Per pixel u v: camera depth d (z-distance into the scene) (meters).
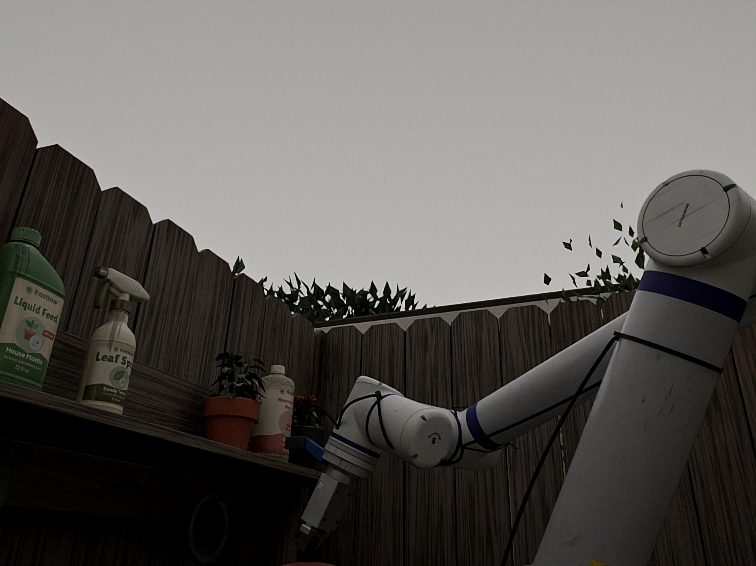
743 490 1.397
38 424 0.887
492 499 1.594
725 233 0.653
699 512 1.412
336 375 1.916
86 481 0.998
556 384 0.963
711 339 0.680
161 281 1.319
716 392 1.498
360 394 1.126
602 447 0.705
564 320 1.712
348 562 1.669
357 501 1.728
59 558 1.001
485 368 1.743
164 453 1.113
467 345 1.792
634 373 0.701
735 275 0.680
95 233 1.169
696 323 0.680
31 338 0.815
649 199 0.735
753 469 1.406
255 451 1.331
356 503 1.727
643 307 0.719
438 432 1.013
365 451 1.096
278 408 1.366
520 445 1.624
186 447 1.045
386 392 1.116
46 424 0.886
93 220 1.169
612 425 0.703
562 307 1.730
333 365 1.935
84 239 1.142
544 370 0.987
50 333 0.848
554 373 0.968
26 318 0.811
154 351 1.269
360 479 1.751
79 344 1.020
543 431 1.616
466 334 1.807
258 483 1.550
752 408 1.455
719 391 1.496
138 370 1.136
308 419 1.550
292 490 1.547
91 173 1.181
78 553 1.036
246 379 1.249
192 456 1.138
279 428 1.351
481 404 1.072
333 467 1.106
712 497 1.414
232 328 1.538
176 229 1.389
